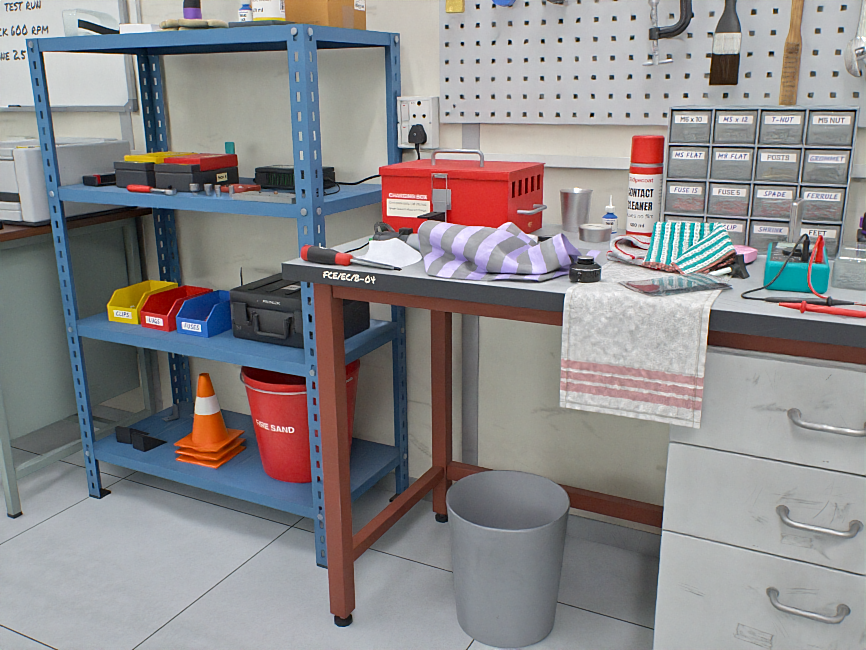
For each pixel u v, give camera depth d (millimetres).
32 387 2171
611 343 1201
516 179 1584
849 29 1473
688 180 1502
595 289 1220
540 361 1947
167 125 2300
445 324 1942
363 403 2226
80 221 2178
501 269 1322
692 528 1264
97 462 2260
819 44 1500
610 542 1978
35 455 2510
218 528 2081
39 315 2164
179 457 2129
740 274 1301
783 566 1212
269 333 1901
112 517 2141
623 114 1694
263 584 1844
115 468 2418
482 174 1561
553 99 1754
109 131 2410
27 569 1913
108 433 2388
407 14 1881
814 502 1167
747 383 1169
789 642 1237
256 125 2158
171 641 1658
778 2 1513
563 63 1725
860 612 1176
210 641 1657
